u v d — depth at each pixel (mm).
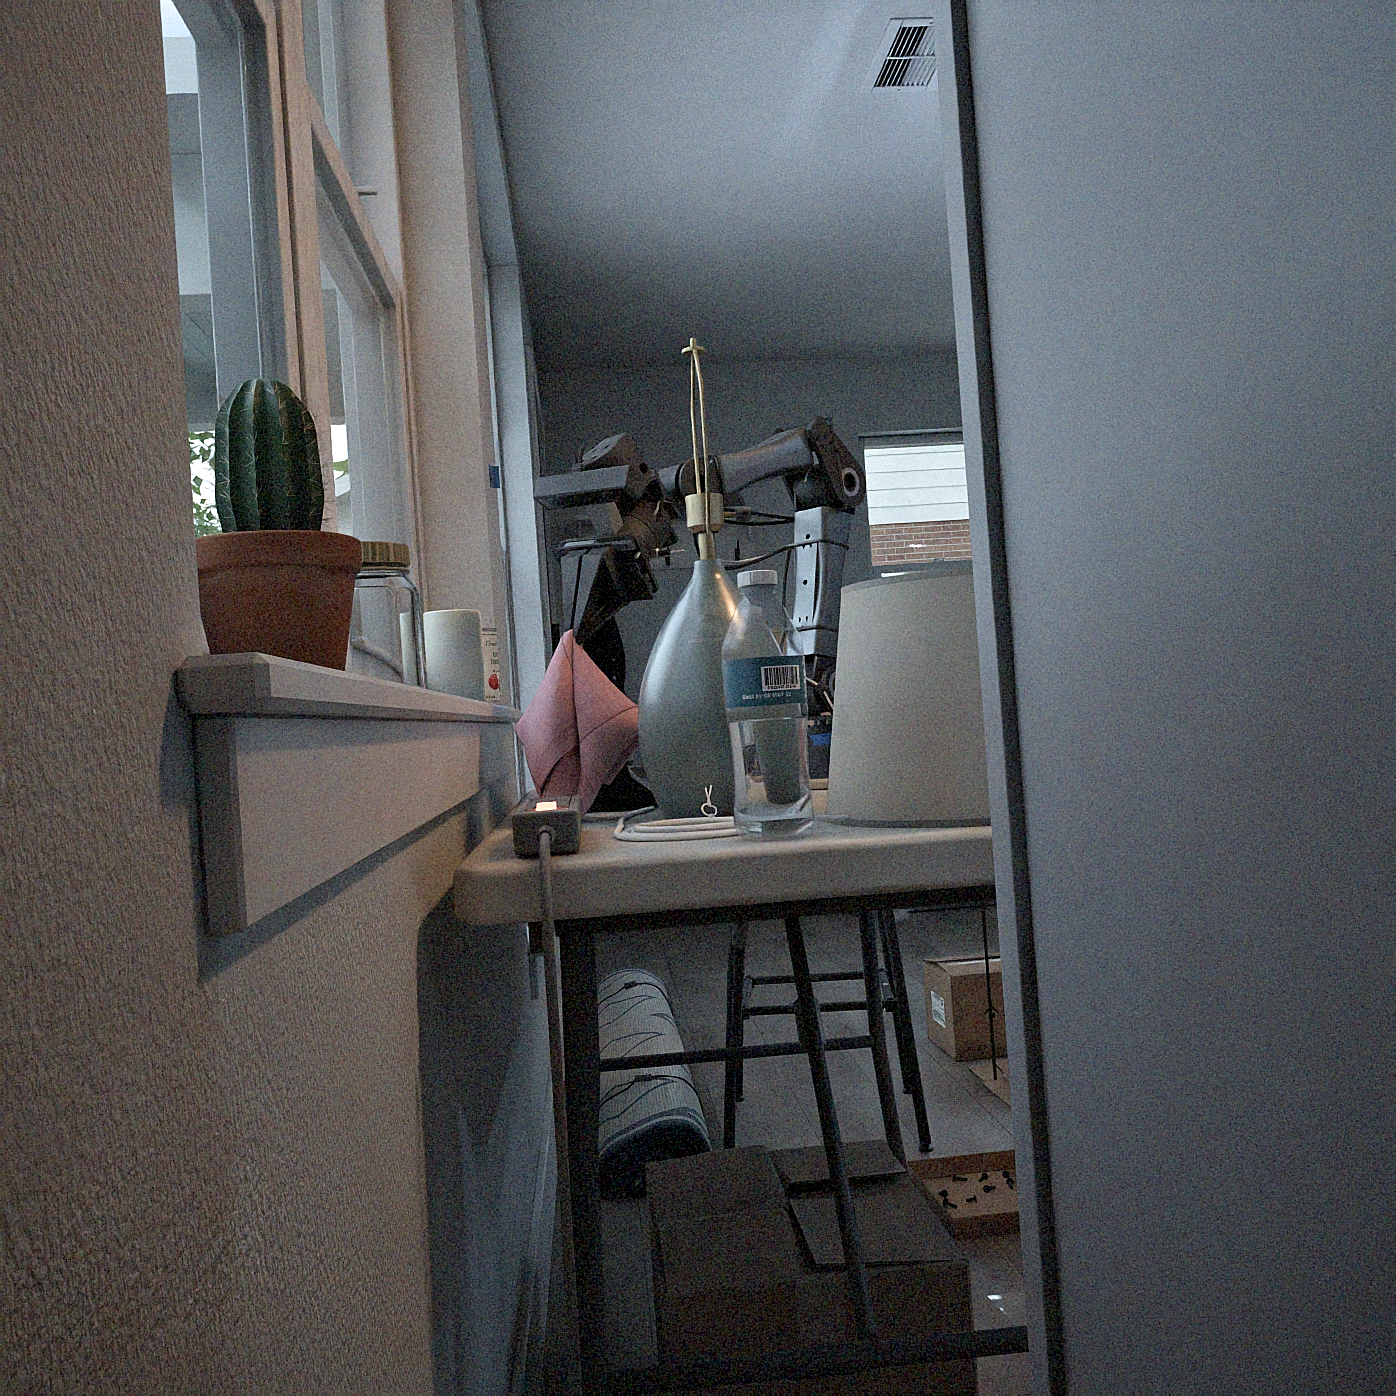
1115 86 372
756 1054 2029
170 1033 400
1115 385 386
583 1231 1031
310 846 548
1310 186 279
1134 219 365
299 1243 540
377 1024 754
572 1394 896
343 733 638
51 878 321
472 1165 1185
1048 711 461
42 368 337
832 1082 2924
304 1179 556
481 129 3212
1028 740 484
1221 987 345
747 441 5982
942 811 1002
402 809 814
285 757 514
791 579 5988
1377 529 264
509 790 2042
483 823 1540
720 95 3395
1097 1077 438
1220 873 341
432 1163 935
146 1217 370
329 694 529
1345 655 278
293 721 533
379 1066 751
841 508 1661
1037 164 436
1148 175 355
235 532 646
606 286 4816
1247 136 303
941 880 959
